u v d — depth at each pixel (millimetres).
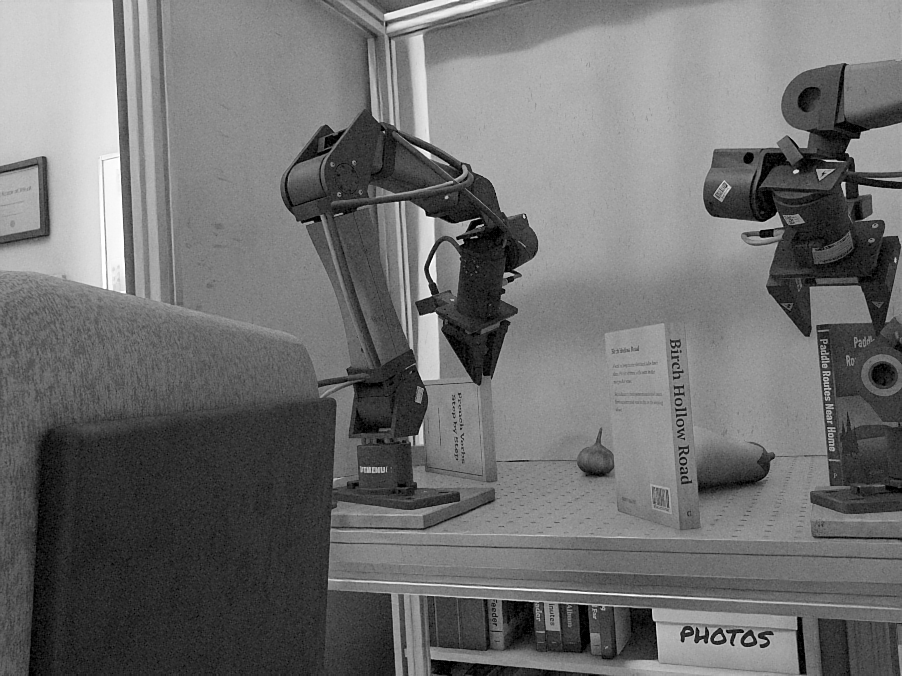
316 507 477
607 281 1423
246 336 384
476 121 1528
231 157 1192
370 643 1809
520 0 1448
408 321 1548
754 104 1320
